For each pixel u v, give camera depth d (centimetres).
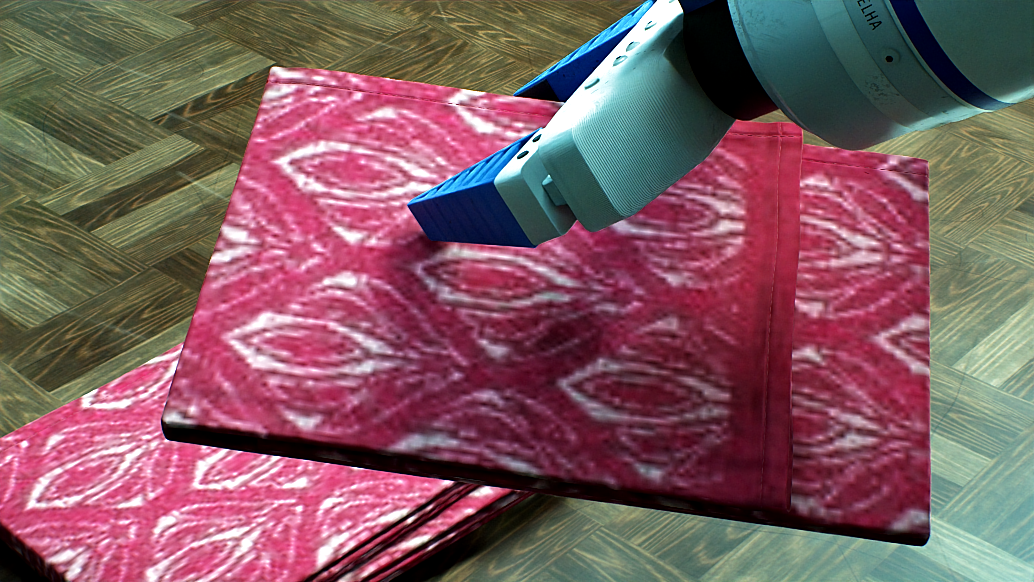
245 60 127.4
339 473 83.8
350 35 130.7
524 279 67.2
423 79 125.2
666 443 62.7
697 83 62.1
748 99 61.9
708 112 62.1
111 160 115.7
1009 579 84.4
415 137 71.2
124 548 79.6
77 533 80.4
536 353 65.1
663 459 62.4
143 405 88.0
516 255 67.9
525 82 125.0
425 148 70.9
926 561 85.4
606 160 59.7
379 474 83.6
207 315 65.6
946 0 53.7
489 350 65.2
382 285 66.7
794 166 70.5
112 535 80.3
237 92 123.4
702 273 67.5
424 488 82.9
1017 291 104.2
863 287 68.3
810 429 64.3
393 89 72.6
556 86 73.0
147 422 87.0
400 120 71.7
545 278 67.3
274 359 64.2
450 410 63.4
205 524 80.9
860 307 67.7
